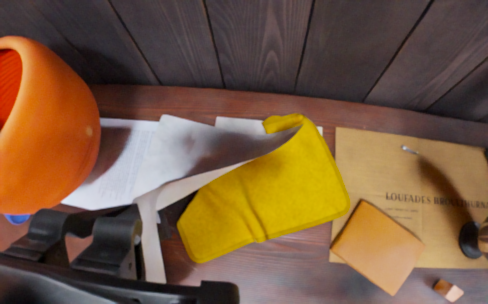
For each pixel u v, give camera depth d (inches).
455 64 10.98
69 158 10.62
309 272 13.43
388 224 12.76
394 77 13.26
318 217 14.20
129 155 16.35
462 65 10.88
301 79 15.30
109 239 3.96
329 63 13.37
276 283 13.41
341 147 15.17
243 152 14.77
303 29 11.32
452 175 13.99
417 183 14.09
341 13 9.95
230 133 16.11
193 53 14.24
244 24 11.60
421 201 13.75
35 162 8.92
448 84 12.60
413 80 13.10
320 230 14.05
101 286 3.05
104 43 13.88
